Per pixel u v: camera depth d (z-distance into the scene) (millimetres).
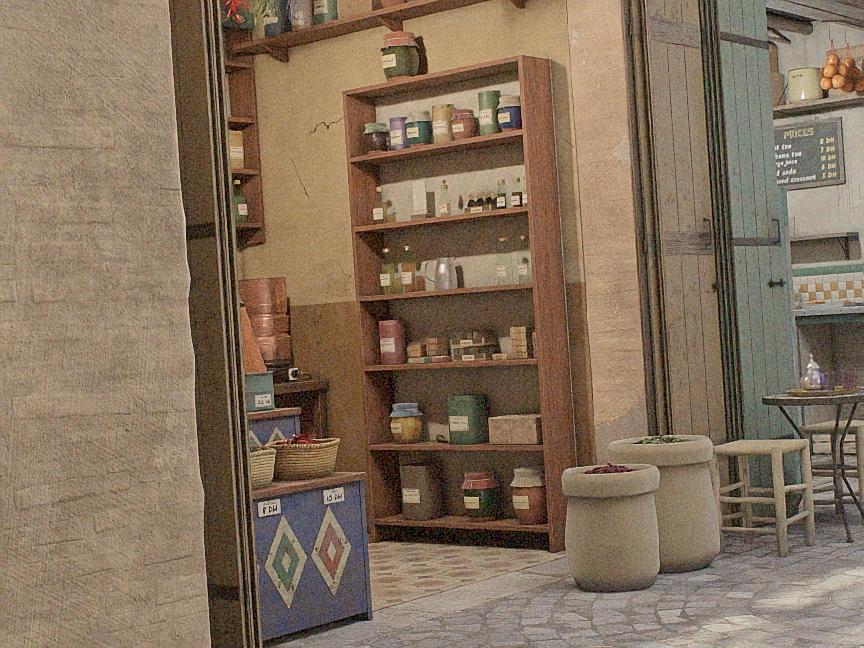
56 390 2843
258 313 6764
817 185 9162
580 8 5946
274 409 4935
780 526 5453
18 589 2755
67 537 2847
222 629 3502
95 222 2937
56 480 2833
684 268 5948
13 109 2798
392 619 4781
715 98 6150
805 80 8969
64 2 2900
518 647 4266
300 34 6671
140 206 3019
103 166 2950
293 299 7026
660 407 5854
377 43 6626
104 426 2923
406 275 6399
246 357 4907
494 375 6279
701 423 5988
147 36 3061
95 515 2903
